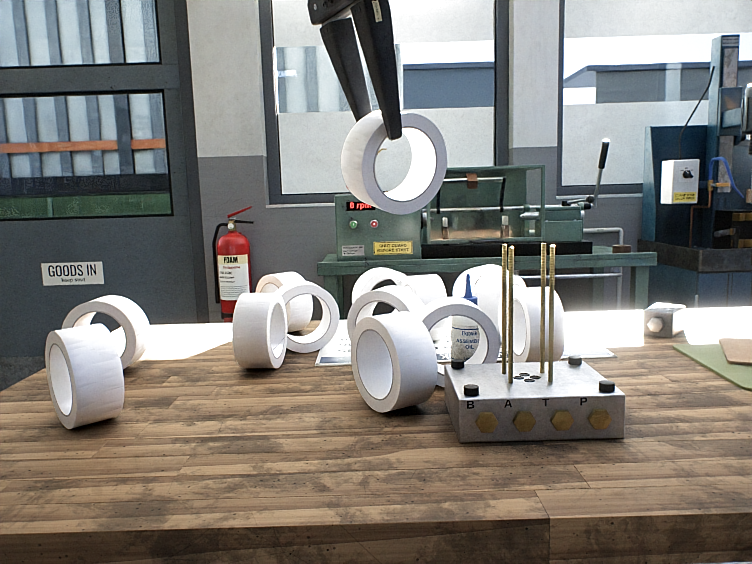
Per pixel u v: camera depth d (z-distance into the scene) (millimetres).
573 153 2938
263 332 816
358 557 458
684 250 2407
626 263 2307
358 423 652
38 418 697
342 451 582
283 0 2833
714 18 2848
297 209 2851
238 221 2751
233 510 479
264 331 816
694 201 2551
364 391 706
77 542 456
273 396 749
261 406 714
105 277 3028
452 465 546
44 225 2989
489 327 746
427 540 456
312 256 2884
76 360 625
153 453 591
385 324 657
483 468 538
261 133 2799
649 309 1002
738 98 2596
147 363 917
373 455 571
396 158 2941
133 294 3041
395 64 594
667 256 2547
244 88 2769
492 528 455
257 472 543
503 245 637
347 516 465
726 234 2374
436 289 948
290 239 2872
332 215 2855
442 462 552
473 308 742
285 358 922
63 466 568
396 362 639
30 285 3033
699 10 2842
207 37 2736
